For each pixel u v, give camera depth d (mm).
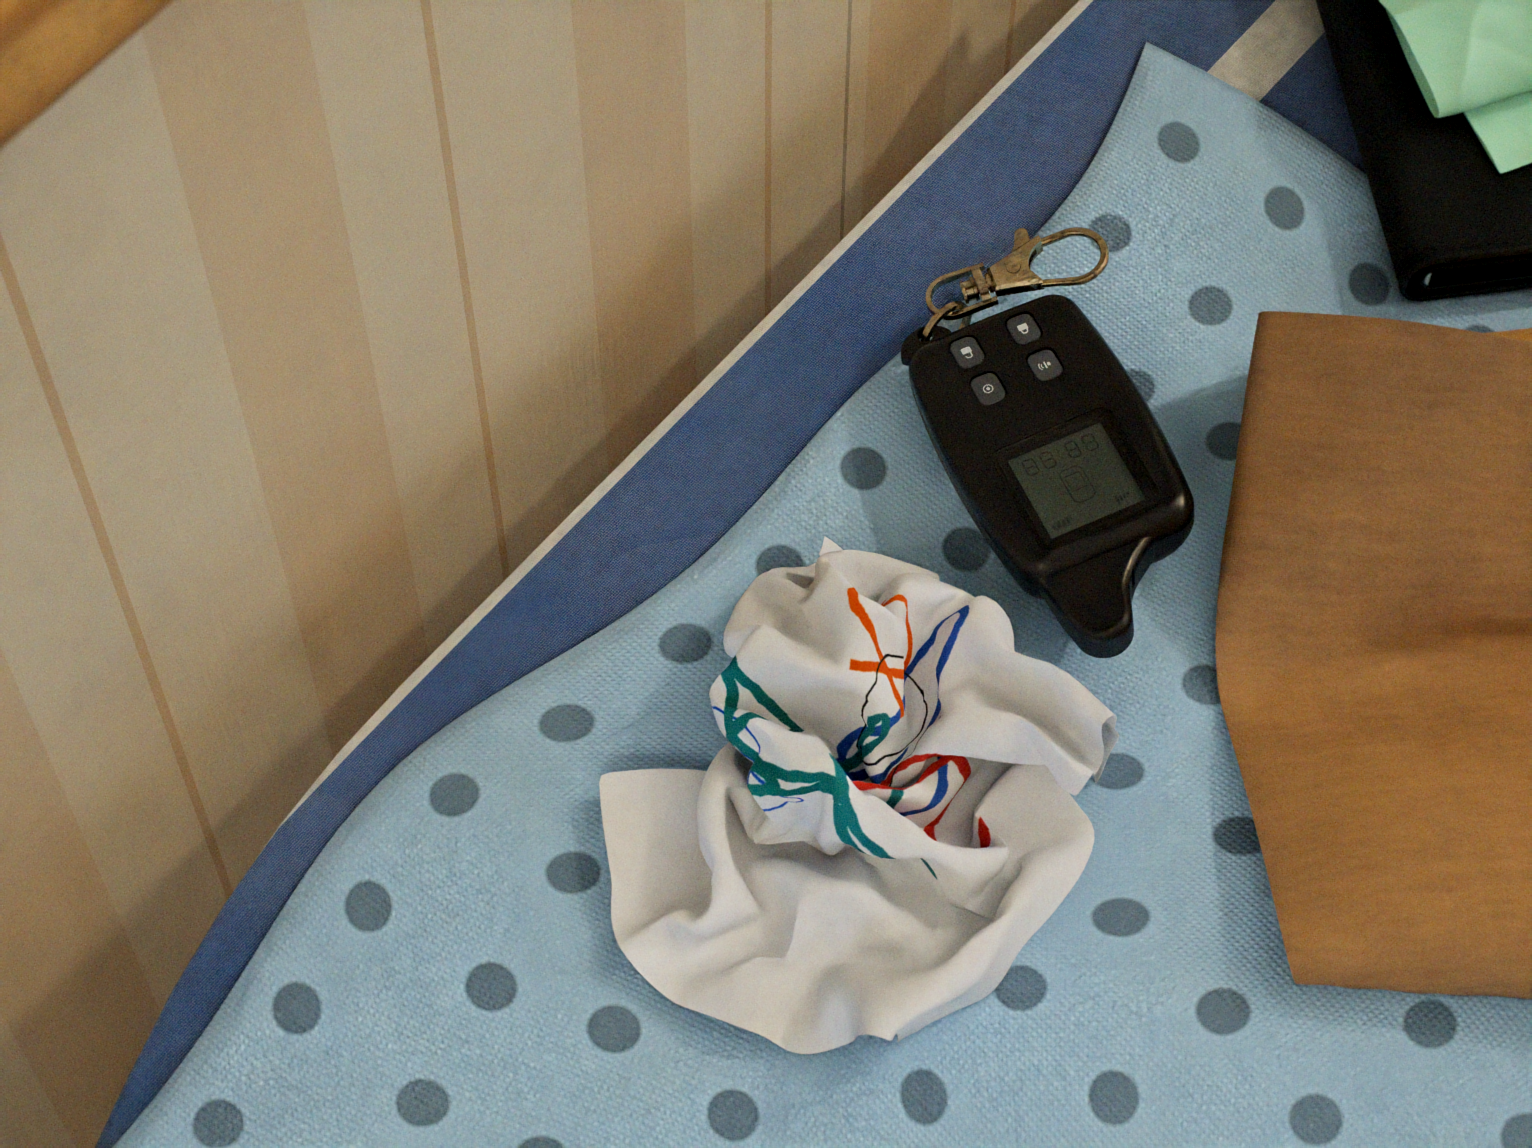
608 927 687
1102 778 704
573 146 730
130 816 747
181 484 675
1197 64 799
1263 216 775
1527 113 765
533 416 798
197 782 765
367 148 656
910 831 675
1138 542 704
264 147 624
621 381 830
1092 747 681
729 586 726
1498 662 714
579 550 733
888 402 749
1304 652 713
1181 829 698
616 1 706
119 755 725
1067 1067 672
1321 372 704
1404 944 668
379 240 682
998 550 712
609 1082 670
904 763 686
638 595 727
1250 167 782
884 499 737
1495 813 680
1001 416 724
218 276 638
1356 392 698
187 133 599
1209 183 779
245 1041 674
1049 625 722
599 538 734
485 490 801
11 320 588
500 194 715
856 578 712
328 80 628
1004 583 727
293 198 644
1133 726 710
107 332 617
